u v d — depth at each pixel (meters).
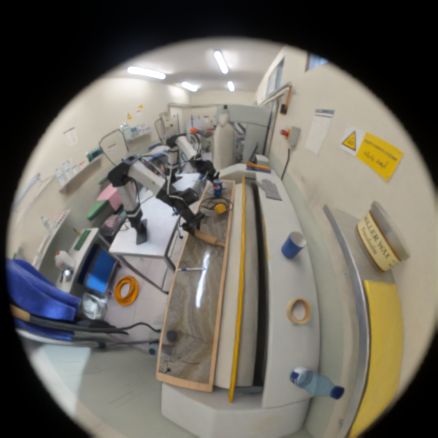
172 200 0.453
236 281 0.572
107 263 1.299
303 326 0.371
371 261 0.132
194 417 0.213
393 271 0.127
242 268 0.511
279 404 0.225
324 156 0.362
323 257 0.450
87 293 1.088
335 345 0.276
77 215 0.893
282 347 0.338
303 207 0.624
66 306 0.320
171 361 0.374
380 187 0.139
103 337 0.861
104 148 0.884
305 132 0.445
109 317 1.199
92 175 0.924
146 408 0.246
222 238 0.673
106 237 1.545
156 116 1.541
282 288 0.442
